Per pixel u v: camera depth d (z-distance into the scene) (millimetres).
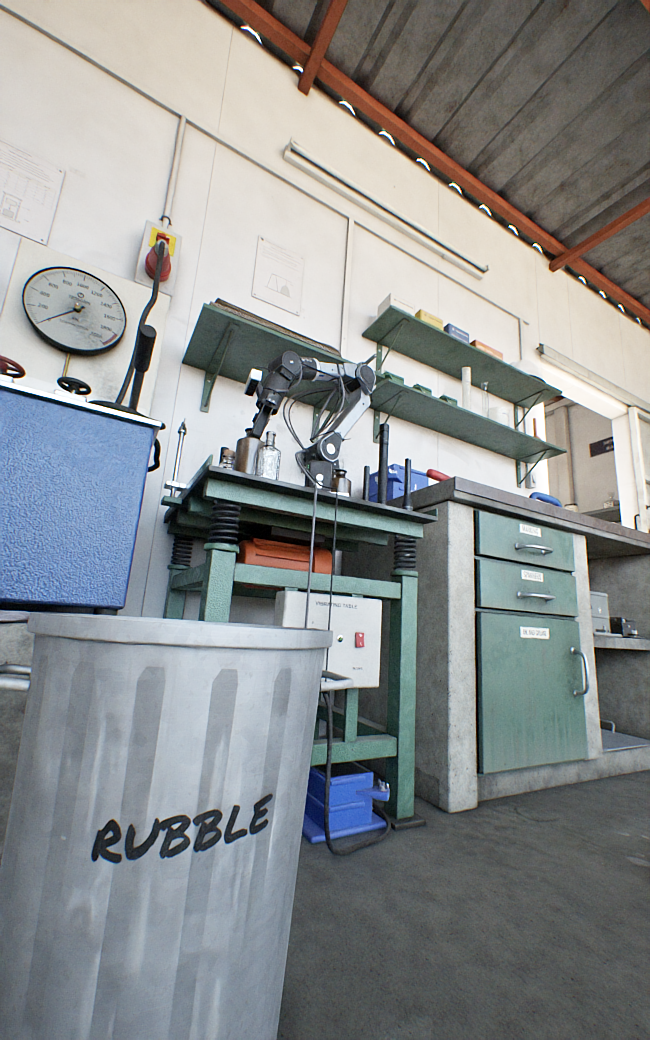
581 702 1312
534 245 2835
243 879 380
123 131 1537
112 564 836
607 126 2104
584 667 1291
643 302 3218
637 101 1996
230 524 871
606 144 2182
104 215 1450
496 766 1098
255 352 1406
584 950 614
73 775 360
